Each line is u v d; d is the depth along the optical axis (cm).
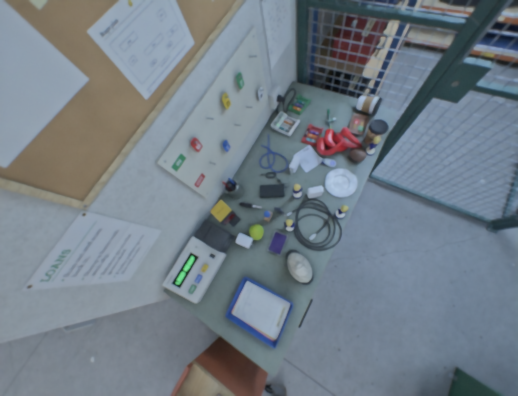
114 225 56.8
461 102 192.2
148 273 79.8
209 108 68.1
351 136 93.3
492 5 61.7
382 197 177.8
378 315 152.2
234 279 90.2
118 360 173.0
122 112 45.2
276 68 97.6
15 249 40.0
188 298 86.2
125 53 40.9
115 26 37.7
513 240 152.4
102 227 53.9
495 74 195.1
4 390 181.2
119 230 59.0
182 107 60.0
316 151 102.5
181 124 62.4
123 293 72.3
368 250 166.8
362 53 108.6
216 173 89.1
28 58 30.5
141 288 80.0
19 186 35.5
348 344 149.8
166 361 166.6
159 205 69.1
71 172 41.7
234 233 96.6
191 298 86.4
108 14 36.2
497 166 169.9
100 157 45.3
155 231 72.5
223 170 93.1
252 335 82.3
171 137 61.2
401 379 138.9
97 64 37.9
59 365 179.9
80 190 44.6
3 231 37.3
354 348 148.5
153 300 91.3
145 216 65.7
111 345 177.7
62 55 33.5
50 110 35.0
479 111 186.7
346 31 108.7
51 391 174.3
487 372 132.9
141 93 46.9
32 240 41.8
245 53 71.9
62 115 36.7
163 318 177.4
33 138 34.7
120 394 164.8
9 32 28.1
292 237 91.5
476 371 133.9
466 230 159.5
